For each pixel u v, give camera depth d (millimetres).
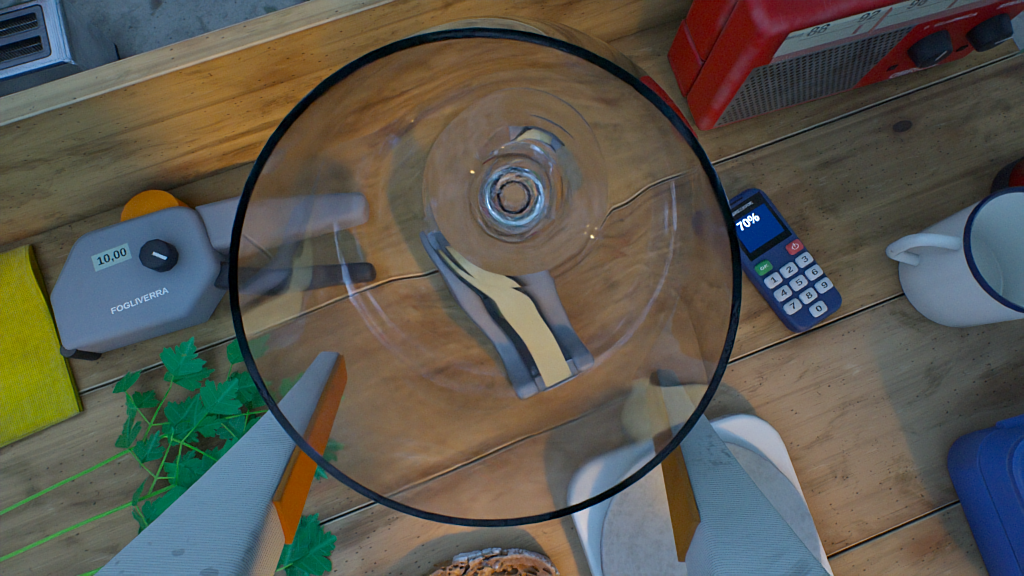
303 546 422
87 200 453
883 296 473
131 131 399
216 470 95
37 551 426
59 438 442
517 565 417
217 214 446
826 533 436
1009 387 460
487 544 431
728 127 501
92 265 432
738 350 462
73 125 375
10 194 415
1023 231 445
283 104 431
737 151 496
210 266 434
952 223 424
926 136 501
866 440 450
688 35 460
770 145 498
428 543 431
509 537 432
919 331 467
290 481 96
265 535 90
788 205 487
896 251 431
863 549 434
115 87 359
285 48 379
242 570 83
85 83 359
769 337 465
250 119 433
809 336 465
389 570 427
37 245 471
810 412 454
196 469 419
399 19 392
